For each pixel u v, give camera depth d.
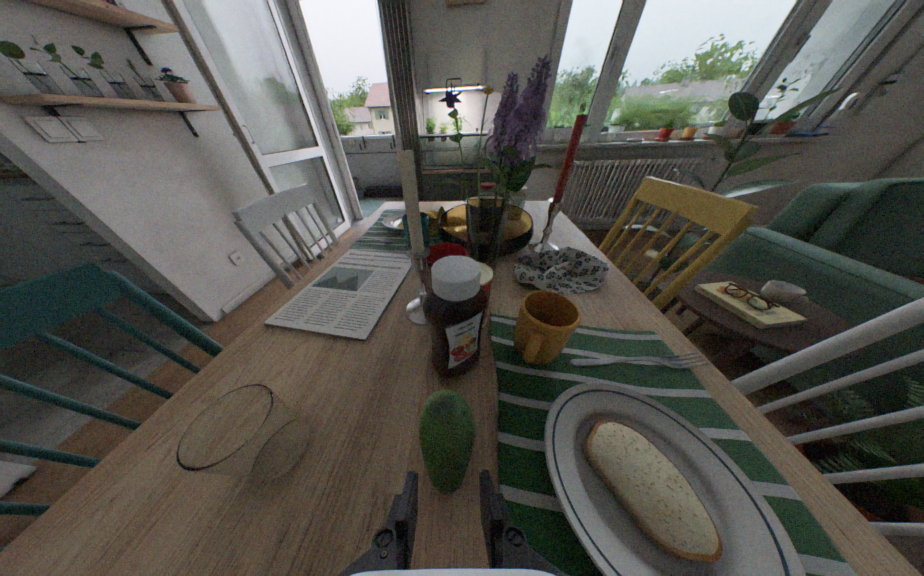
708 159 1.871
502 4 1.520
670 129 1.771
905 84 1.566
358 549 0.194
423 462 0.242
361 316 0.425
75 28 0.923
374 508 0.214
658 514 0.188
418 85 1.844
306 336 0.396
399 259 0.601
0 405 1.069
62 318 0.372
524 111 0.260
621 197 2.192
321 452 0.253
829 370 0.773
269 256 0.702
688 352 0.341
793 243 0.899
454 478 0.203
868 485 0.564
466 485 0.225
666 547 0.175
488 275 0.340
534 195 2.323
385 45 1.634
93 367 1.227
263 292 1.743
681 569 0.174
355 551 0.193
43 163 0.866
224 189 1.506
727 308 0.743
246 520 0.211
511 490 0.219
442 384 0.314
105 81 1.003
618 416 0.263
